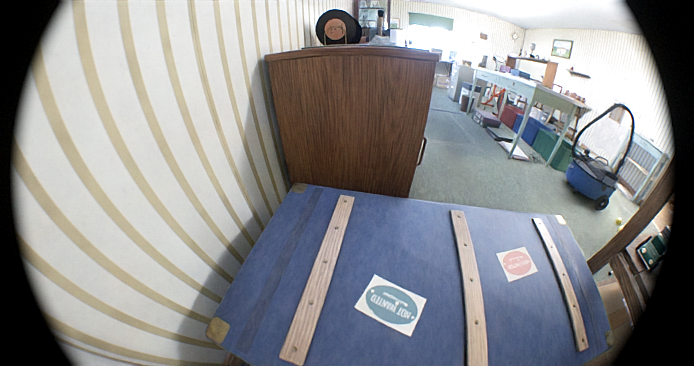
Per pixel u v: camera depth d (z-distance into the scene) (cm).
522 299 19.0
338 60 38.1
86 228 9.1
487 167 123.1
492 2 212.0
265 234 34.2
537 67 270.5
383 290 25.2
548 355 9.4
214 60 27.6
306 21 59.4
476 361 13.4
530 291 19.5
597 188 65.4
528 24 234.7
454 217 35.3
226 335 18.0
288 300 24.0
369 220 37.0
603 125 117.2
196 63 23.9
